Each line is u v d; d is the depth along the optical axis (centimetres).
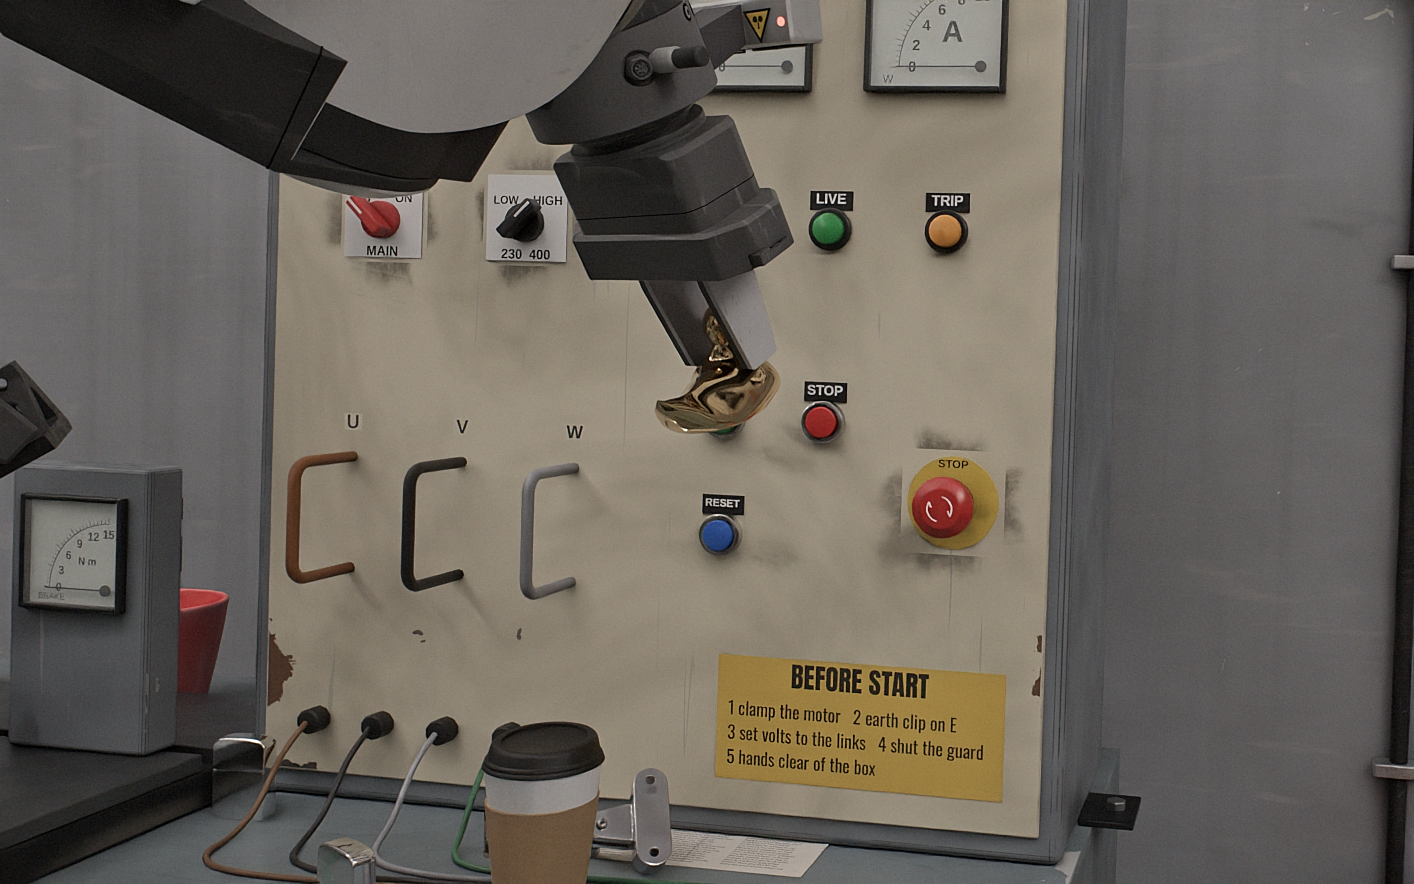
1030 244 86.1
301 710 94.8
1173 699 120.2
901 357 87.6
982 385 86.7
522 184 91.5
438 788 93.5
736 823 90.0
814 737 88.7
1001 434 86.5
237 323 135.0
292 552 88.1
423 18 32.0
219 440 135.4
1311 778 118.4
